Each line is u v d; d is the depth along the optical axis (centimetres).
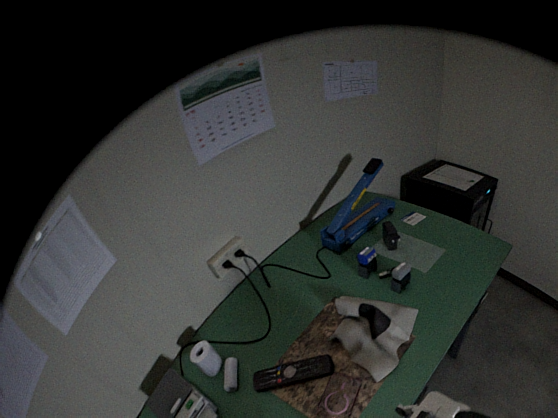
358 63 35.3
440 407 54.0
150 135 18.7
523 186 113.9
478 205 115.2
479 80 54.9
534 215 128.0
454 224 90.4
